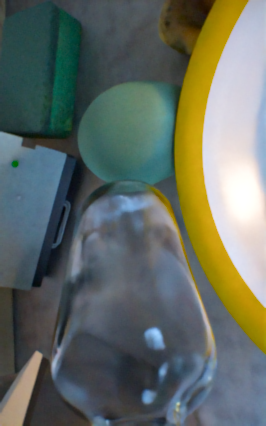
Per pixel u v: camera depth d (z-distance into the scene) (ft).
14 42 0.782
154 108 0.469
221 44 0.417
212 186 0.440
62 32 0.726
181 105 0.449
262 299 0.400
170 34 0.570
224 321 0.580
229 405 0.579
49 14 0.698
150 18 0.659
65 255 0.840
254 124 0.454
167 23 0.577
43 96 0.719
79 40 0.772
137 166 0.504
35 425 0.431
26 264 0.811
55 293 0.870
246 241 0.431
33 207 0.764
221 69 0.426
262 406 0.543
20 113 0.774
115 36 0.717
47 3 0.701
